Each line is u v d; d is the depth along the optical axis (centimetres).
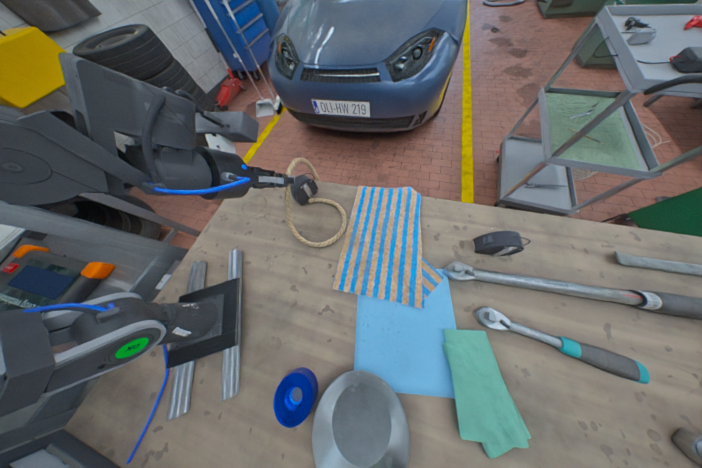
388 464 23.6
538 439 24.6
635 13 78.8
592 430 24.5
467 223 40.1
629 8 78.3
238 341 33.2
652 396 25.4
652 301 27.7
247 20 232.3
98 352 18.7
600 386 26.4
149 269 41.3
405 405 27.5
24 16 122.0
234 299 34.9
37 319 17.9
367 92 125.5
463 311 32.5
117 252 43.6
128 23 168.6
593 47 197.1
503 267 35.2
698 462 21.9
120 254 43.3
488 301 32.8
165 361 32.2
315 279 37.8
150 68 149.6
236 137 22.8
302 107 150.6
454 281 34.9
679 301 27.1
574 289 29.9
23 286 38.1
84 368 18.3
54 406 32.0
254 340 33.7
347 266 38.0
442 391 27.8
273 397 29.5
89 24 149.5
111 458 28.1
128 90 14.1
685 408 24.6
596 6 254.0
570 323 30.1
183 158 18.8
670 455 22.9
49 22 129.1
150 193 17.4
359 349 31.4
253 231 44.9
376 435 25.5
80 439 29.6
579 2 254.5
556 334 29.6
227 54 247.1
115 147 14.8
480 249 34.7
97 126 13.7
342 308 34.7
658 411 24.7
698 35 67.6
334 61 121.1
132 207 95.5
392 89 122.5
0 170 10.9
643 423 24.4
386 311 33.7
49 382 16.5
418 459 24.9
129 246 37.2
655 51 65.7
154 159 17.2
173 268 81.2
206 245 44.3
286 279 38.4
